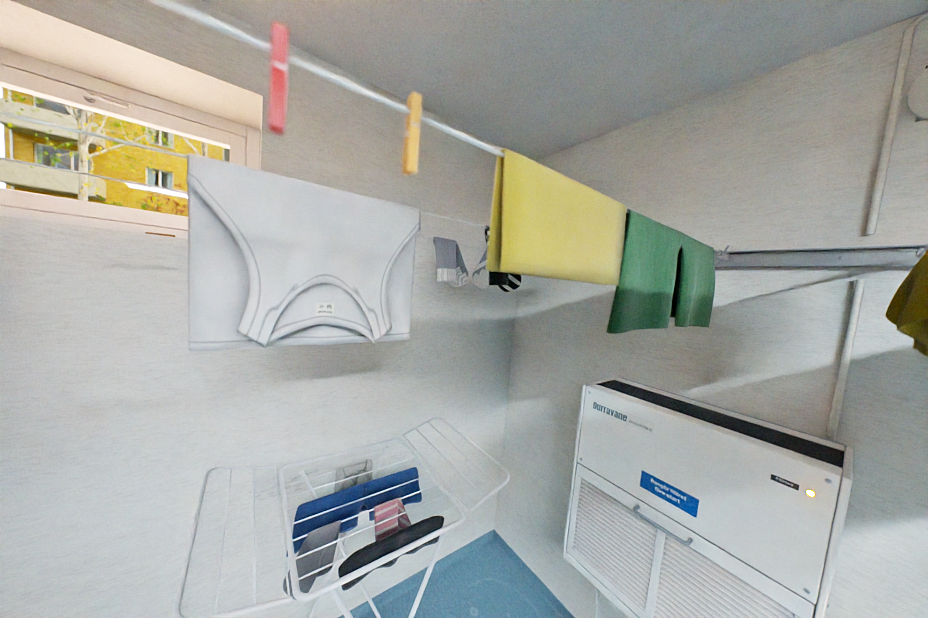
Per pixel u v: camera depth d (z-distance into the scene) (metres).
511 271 0.364
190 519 0.985
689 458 0.829
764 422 0.880
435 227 1.404
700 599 0.802
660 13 0.777
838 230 0.813
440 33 0.899
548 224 0.397
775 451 0.701
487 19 0.839
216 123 1.128
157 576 0.952
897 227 0.739
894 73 0.748
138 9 0.794
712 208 1.039
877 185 0.753
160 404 0.909
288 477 1.149
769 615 0.697
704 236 1.055
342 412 1.244
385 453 1.293
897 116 0.735
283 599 0.629
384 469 1.392
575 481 1.114
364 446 1.252
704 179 1.059
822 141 0.840
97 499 0.854
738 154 0.986
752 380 0.945
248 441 1.057
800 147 0.874
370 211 0.595
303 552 0.796
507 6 0.795
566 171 1.531
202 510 1.001
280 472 1.044
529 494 1.677
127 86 0.983
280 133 0.228
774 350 0.907
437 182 1.383
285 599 0.631
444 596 1.528
